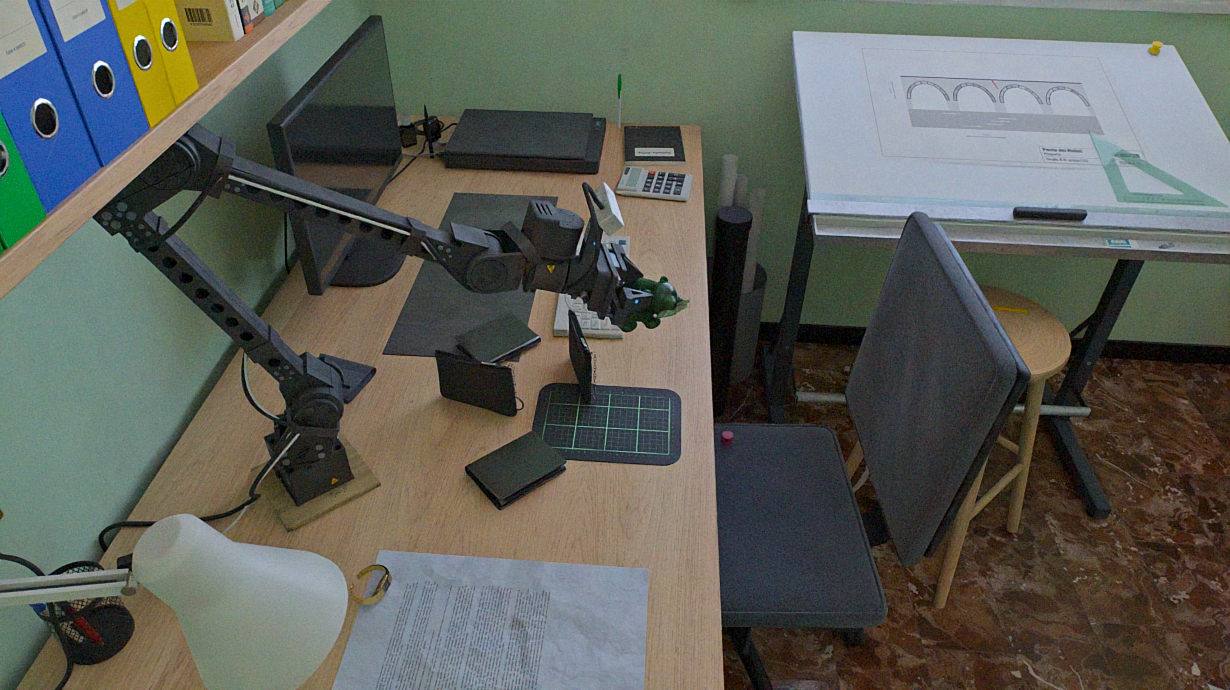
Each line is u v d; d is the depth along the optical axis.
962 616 1.909
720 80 2.208
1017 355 1.127
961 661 1.820
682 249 1.768
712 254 2.542
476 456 1.293
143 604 1.081
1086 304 2.541
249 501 1.196
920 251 1.345
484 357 1.454
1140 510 2.155
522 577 1.117
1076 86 1.904
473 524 1.188
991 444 1.177
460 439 1.322
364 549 1.153
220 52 0.936
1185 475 2.251
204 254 1.433
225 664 0.683
